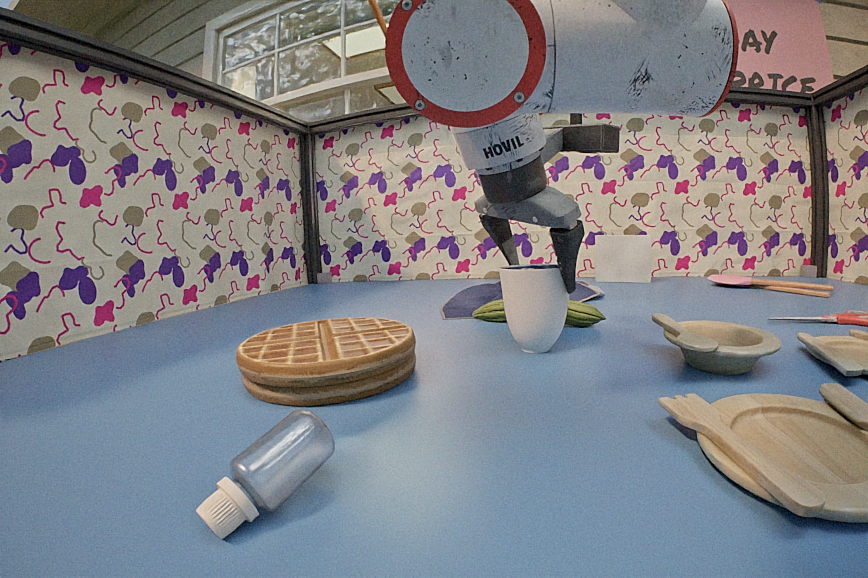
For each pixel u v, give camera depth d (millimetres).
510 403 268
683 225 942
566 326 487
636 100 170
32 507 121
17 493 127
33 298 421
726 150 866
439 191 1117
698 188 907
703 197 905
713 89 152
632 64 151
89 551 107
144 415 247
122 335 538
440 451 209
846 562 77
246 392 303
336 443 221
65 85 436
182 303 751
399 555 130
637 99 169
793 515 109
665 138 912
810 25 736
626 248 872
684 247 950
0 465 146
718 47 136
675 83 155
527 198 312
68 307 490
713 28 133
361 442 222
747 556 99
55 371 338
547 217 300
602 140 295
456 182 1104
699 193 908
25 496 127
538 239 1066
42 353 415
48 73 399
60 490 140
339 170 1195
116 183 568
